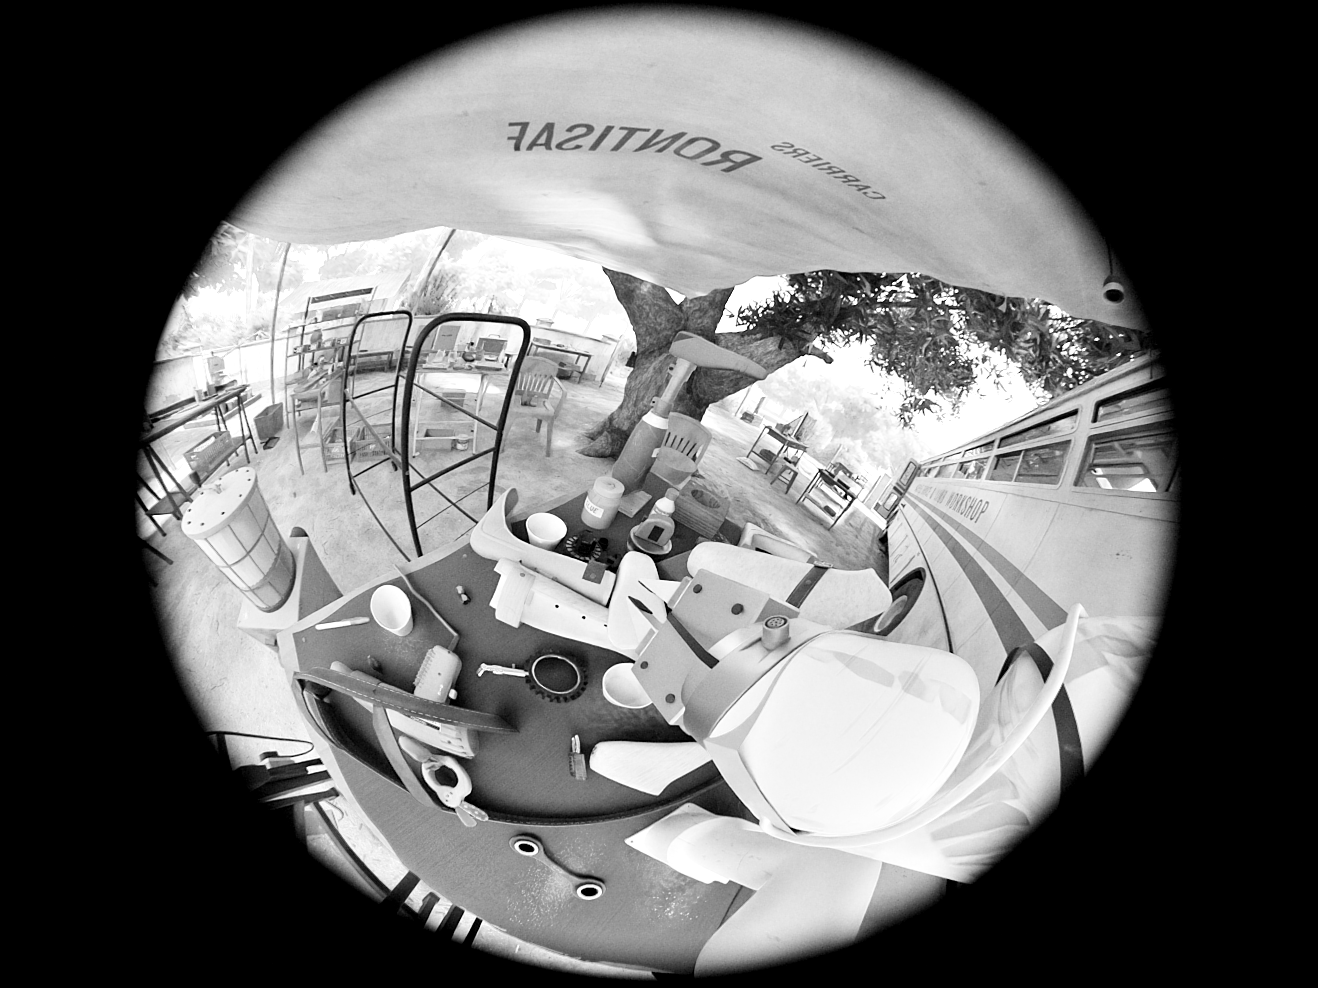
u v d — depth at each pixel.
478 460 1.987
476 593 0.359
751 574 0.430
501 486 1.871
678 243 0.816
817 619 0.328
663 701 0.109
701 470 3.799
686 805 0.128
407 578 0.279
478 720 0.133
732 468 4.477
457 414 2.437
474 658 0.261
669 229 0.693
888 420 10.541
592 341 5.546
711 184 0.304
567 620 0.397
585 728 0.242
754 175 0.200
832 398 16.745
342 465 0.968
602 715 0.273
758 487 4.222
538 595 0.402
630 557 0.484
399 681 0.138
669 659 0.131
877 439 13.313
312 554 0.261
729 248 0.749
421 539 1.131
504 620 0.308
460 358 1.720
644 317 2.459
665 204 0.474
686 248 0.867
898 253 0.258
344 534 0.708
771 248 0.625
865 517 6.572
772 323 2.082
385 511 1.073
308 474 0.589
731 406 11.492
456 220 0.360
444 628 0.271
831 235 0.357
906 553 2.252
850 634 0.073
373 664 0.117
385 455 1.346
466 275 8.866
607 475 2.665
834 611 0.312
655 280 1.730
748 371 0.539
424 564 0.337
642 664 0.142
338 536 0.658
